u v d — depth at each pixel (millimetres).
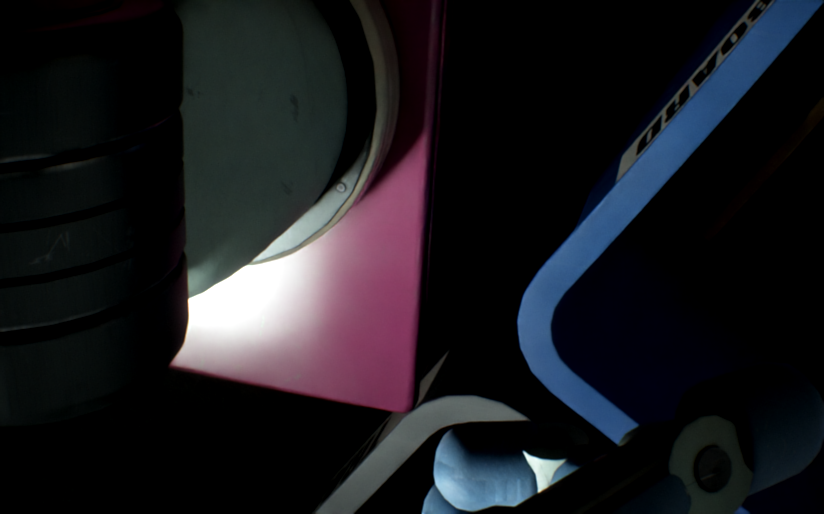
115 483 1471
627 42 1036
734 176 684
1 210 249
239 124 375
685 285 668
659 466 109
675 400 516
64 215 263
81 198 262
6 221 250
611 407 467
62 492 1515
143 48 268
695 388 122
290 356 545
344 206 459
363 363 535
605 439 547
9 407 272
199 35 348
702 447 112
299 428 1334
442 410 490
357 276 516
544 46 905
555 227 808
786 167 831
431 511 157
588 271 568
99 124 260
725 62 394
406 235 500
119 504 1488
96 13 273
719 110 402
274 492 1391
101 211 271
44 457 1494
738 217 928
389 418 674
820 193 729
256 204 394
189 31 344
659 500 107
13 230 253
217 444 1382
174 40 288
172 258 310
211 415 1364
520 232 840
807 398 118
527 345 465
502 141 763
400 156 485
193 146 362
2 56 234
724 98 399
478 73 601
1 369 266
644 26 1025
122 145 273
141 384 304
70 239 264
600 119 1076
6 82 236
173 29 288
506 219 1137
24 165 250
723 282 733
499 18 658
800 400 118
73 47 247
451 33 497
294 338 540
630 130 645
